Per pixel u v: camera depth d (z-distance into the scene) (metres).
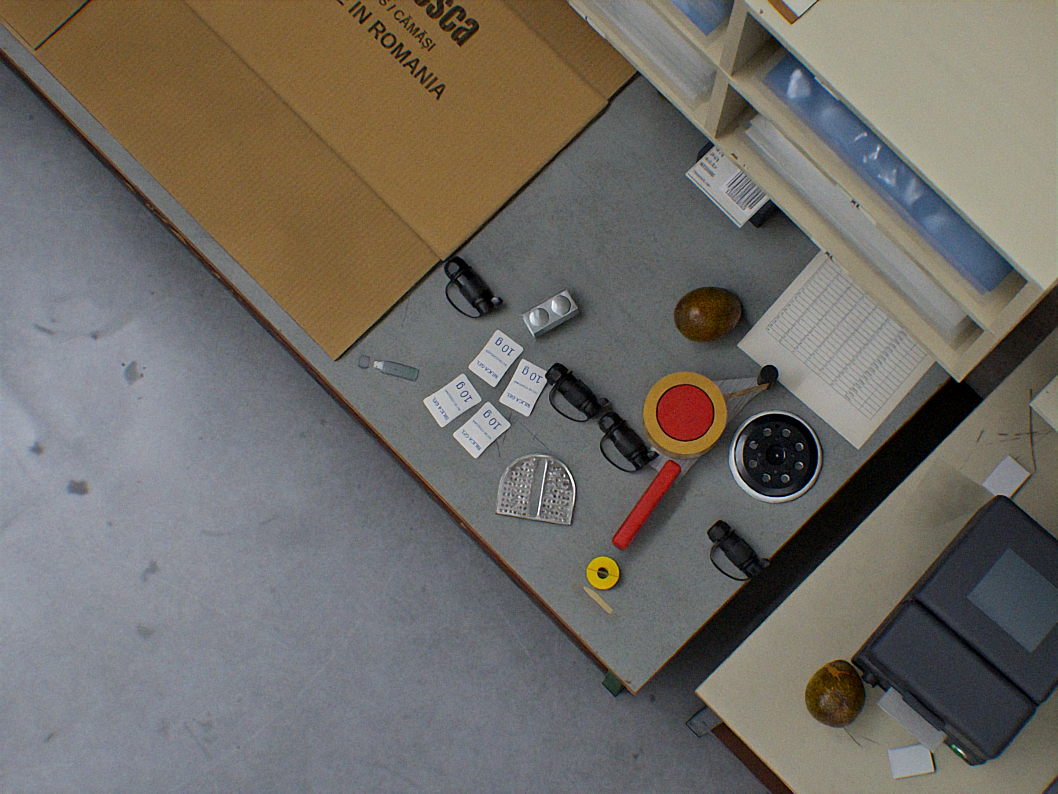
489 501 3.315
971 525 3.079
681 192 3.389
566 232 3.379
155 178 3.375
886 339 3.355
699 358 3.350
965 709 3.014
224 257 3.369
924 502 3.218
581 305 3.361
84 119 3.401
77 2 3.416
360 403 3.336
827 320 3.359
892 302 2.948
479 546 3.951
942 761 3.162
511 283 3.366
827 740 3.165
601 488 3.319
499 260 3.371
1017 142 2.480
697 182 3.314
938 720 3.033
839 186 2.724
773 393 3.343
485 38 3.412
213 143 3.384
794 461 3.312
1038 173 2.474
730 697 3.173
